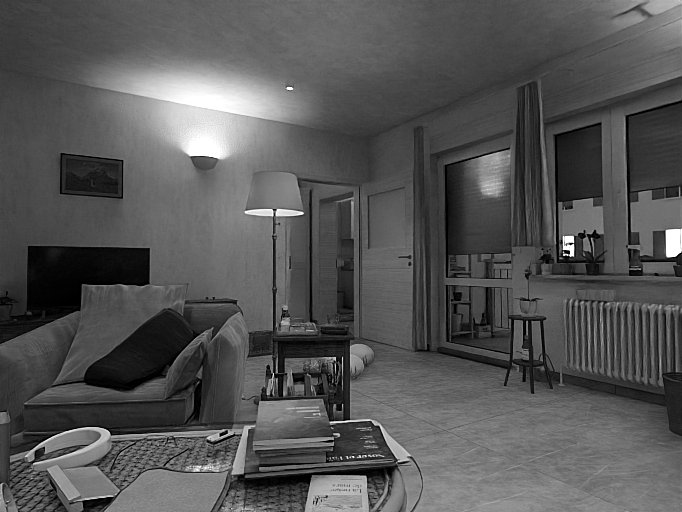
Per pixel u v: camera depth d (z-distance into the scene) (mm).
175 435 1162
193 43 3362
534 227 3524
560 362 3545
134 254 4103
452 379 3618
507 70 3840
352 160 5727
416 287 4725
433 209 4878
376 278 5424
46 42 3341
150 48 3437
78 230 4067
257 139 5031
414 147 4785
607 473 1974
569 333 3340
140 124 4374
